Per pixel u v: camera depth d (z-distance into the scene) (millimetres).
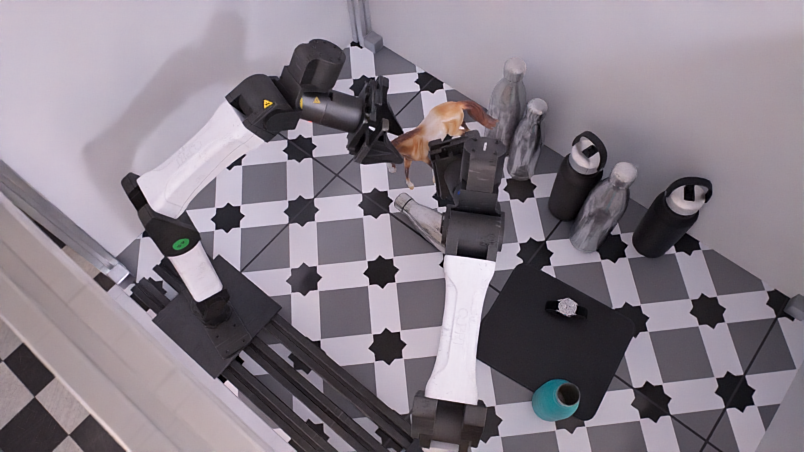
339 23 1558
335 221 1412
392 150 961
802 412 1095
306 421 1216
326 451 1152
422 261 1364
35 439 2048
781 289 1308
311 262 1368
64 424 2069
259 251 1382
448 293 762
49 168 1094
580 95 1278
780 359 1251
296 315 1314
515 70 1215
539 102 1232
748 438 1184
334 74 857
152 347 290
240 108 867
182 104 1273
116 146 1193
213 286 1116
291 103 868
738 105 1034
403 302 1322
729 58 978
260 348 1242
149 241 1399
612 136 1307
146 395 288
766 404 1212
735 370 1243
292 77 854
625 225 1393
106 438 2046
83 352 294
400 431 1172
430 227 1330
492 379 1245
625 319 1291
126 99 1145
